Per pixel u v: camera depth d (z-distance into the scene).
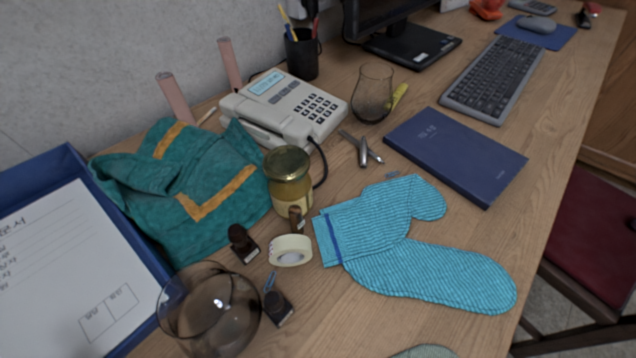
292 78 0.566
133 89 0.493
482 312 0.309
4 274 0.334
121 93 0.482
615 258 0.617
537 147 0.496
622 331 0.545
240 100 0.489
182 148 0.423
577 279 0.594
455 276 0.334
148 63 0.490
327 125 0.494
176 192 0.391
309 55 0.600
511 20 0.903
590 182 0.767
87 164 0.409
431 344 0.289
